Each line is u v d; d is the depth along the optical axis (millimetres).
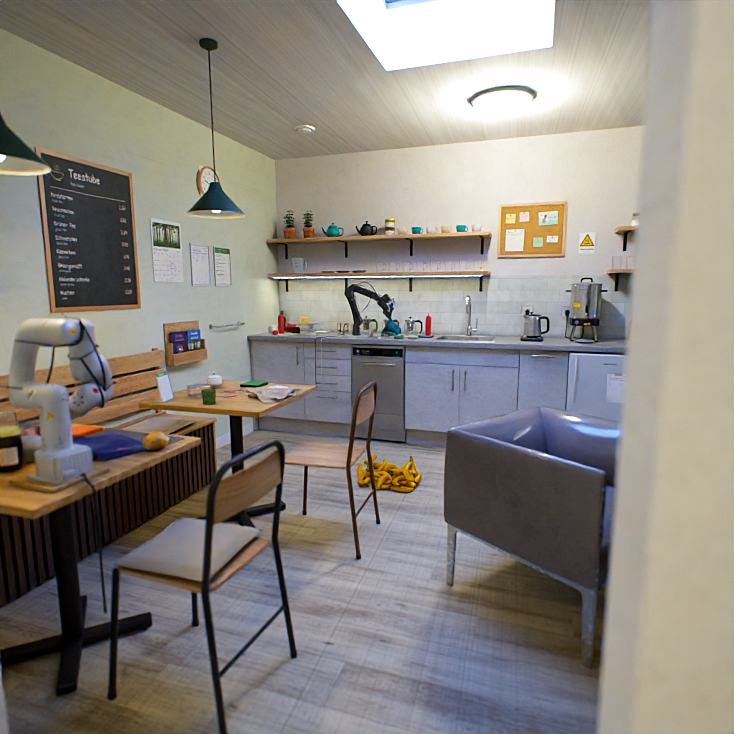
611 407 3679
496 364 3936
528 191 4216
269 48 2619
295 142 4304
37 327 1529
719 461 433
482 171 4308
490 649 1867
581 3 2212
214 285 4081
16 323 2548
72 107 2791
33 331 1530
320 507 3082
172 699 1643
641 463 510
